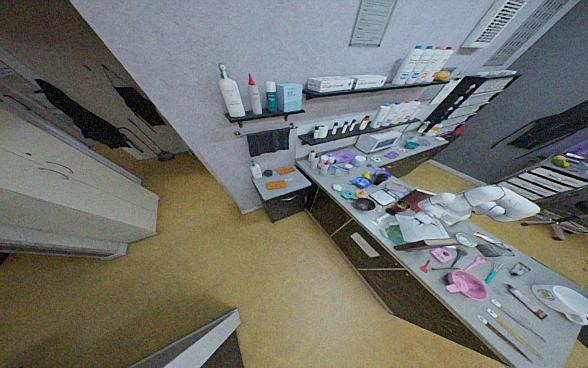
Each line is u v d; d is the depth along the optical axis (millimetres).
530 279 715
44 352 1023
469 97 1593
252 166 1180
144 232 1557
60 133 1498
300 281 1356
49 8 1338
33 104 2344
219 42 579
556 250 1605
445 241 644
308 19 635
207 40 562
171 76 600
